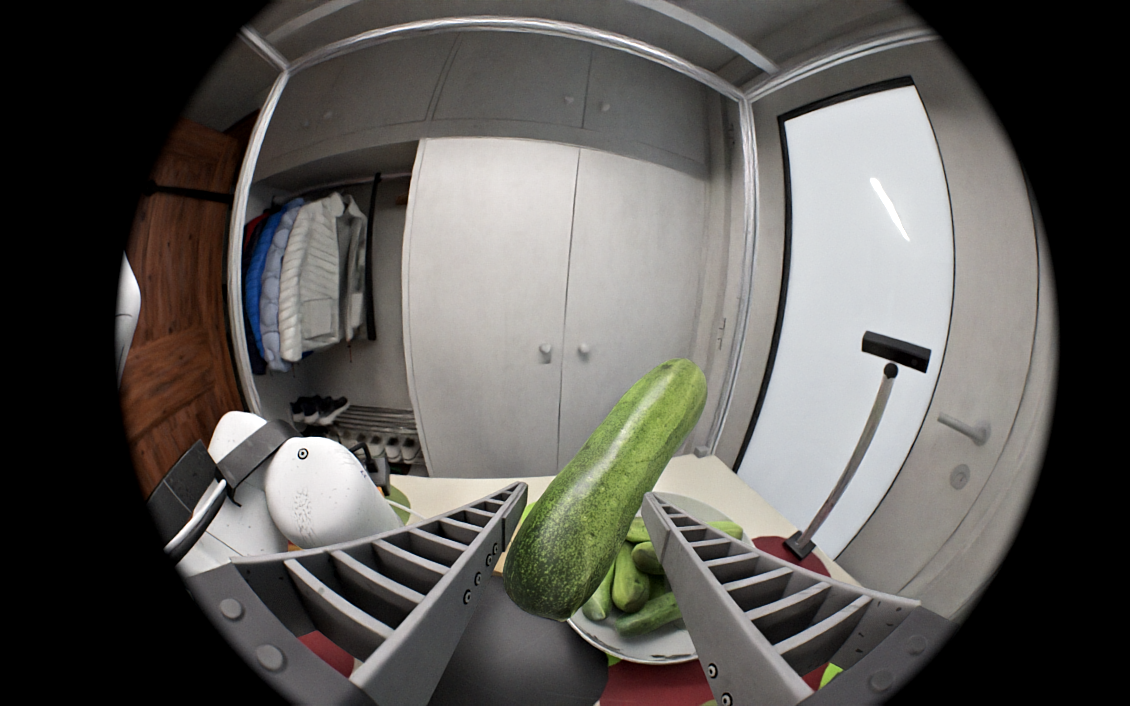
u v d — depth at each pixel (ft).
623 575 0.773
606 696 0.356
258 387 2.004
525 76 1.970
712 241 3.030
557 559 0.212
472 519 0.202
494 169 2.263
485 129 2.092
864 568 0.756
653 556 0.766
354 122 1.532
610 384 3.245
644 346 3.236
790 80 0.896
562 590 0.189
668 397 0.425
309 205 1.848
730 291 2.871
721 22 1.180
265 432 0.235
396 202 2.209
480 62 1.750
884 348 0.728
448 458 2.924
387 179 3.119
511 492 0.273
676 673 0.438
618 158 2.551
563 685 0.407
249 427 0.211
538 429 3.146
